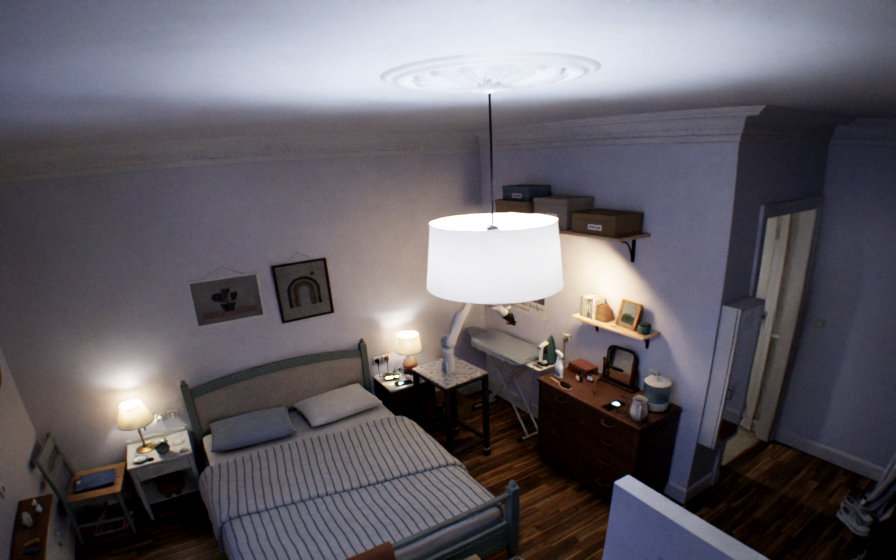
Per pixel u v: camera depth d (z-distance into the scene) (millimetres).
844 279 3169
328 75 1098
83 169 2813
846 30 675
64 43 611
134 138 2472
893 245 2850
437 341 4600
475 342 4305
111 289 3083
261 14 599
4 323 2784
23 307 2825
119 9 511
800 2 560
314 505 2708
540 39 827
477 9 637
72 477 3105
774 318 3655
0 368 2650
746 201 2598
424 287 4366
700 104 2080
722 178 2548
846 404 3287
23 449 2674
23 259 2767
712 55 962
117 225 3011
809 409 3541
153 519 3222
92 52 683
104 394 3206
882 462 3084
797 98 1743
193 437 3613
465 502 2692
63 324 2974
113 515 3241
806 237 3258
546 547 2913
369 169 3814
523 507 3296
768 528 2858
